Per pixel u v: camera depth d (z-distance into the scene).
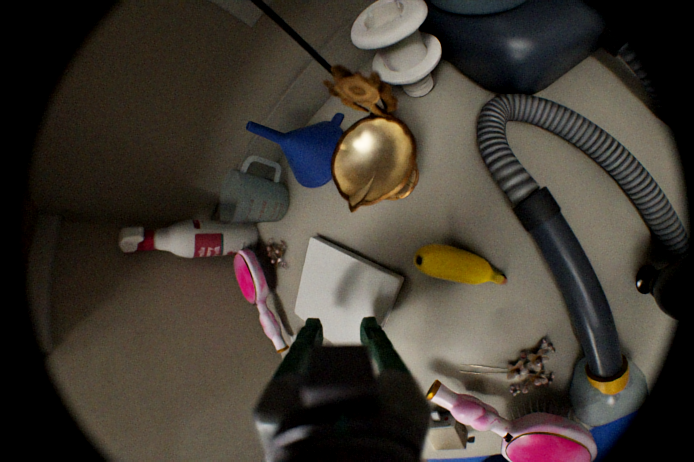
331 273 0.254
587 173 0.105
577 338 0.107
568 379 0.104
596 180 0.100
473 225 0.175
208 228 0.296
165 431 0.131
